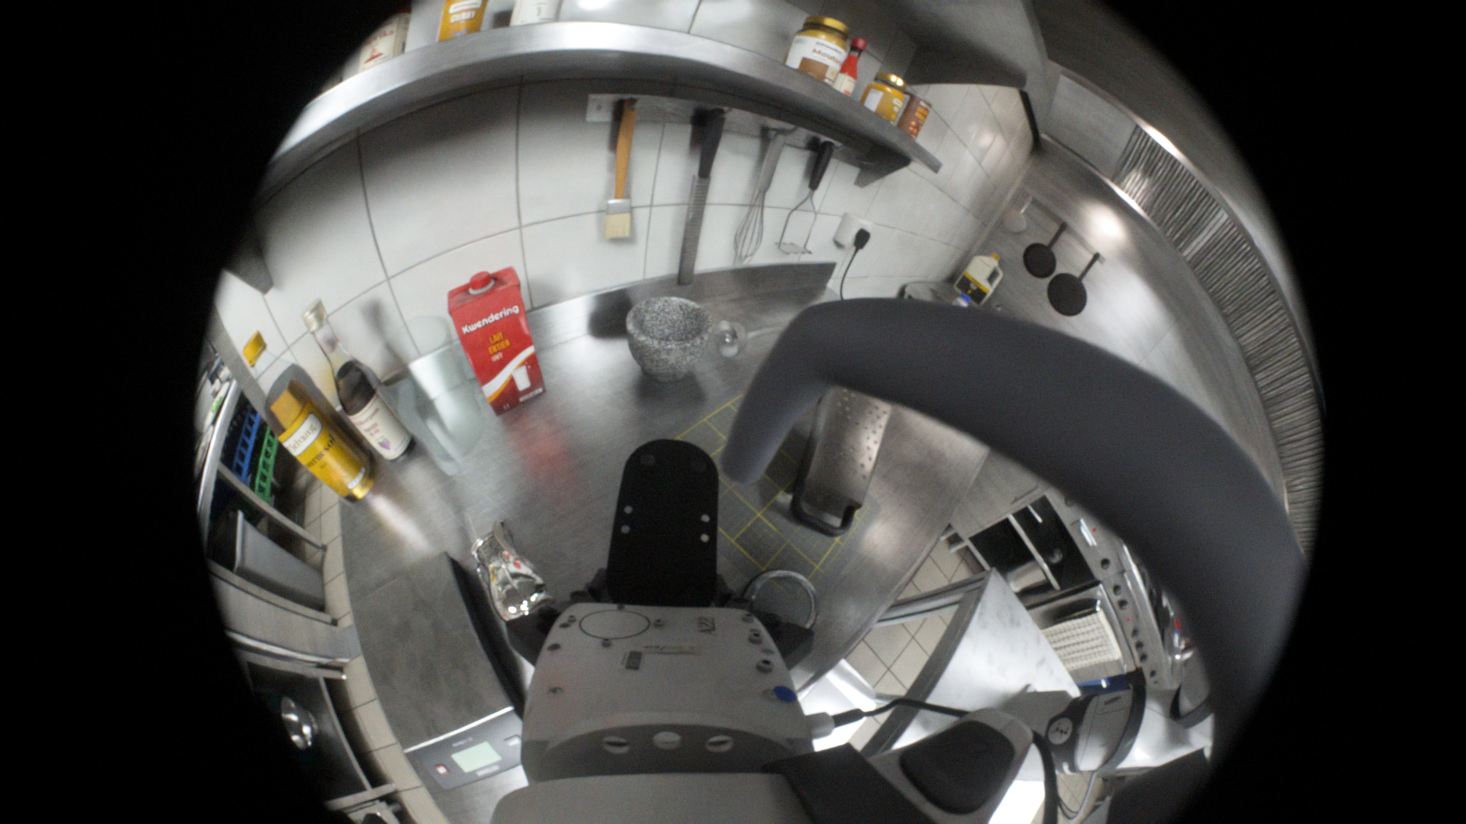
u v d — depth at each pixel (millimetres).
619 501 214
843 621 350
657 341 394
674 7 116
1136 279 666
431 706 124
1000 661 321
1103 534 797
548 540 307
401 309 219
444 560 214
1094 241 775
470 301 229
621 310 505
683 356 420
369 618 131
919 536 452
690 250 471
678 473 241
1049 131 551
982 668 311
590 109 205
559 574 291
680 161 350
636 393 455
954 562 1520
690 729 51
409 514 244
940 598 486
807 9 158
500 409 359
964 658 317
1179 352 579
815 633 334
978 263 1235
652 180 354
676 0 106
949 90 374
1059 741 154
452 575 212
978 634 341
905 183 653
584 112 207
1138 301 706
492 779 124
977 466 595
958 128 513
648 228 424
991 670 311
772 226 575
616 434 408
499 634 229
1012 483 1128
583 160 266
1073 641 899
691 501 231
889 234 833
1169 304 546
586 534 326
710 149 328
